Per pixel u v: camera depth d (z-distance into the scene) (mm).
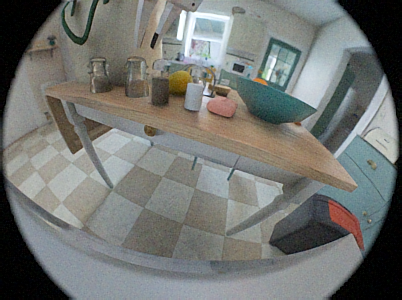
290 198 275
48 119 974
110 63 252
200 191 886
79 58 246
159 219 650
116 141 1116
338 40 821
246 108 357
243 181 1061
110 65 256
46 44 565
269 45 1882
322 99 1308
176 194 821
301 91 1893
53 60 778
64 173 649
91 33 194
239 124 220
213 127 182
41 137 801
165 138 289
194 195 847
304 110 199
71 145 422
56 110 304
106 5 156
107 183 660
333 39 917
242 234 662
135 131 303
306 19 1224
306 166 156
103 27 191
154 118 178
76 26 166
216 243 597
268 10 1424
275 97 206
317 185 222
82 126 395
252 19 1482
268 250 578
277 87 2359
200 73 173
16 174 385
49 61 729
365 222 283
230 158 273
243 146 167
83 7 135
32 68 540
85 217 500
